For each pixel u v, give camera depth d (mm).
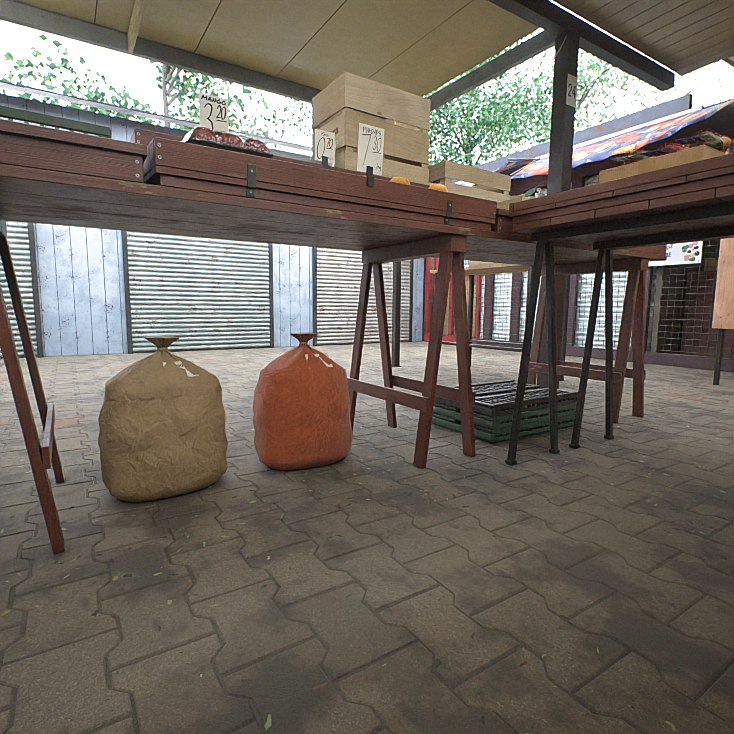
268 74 3431
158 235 5410
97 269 5141
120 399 1233
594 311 1814
